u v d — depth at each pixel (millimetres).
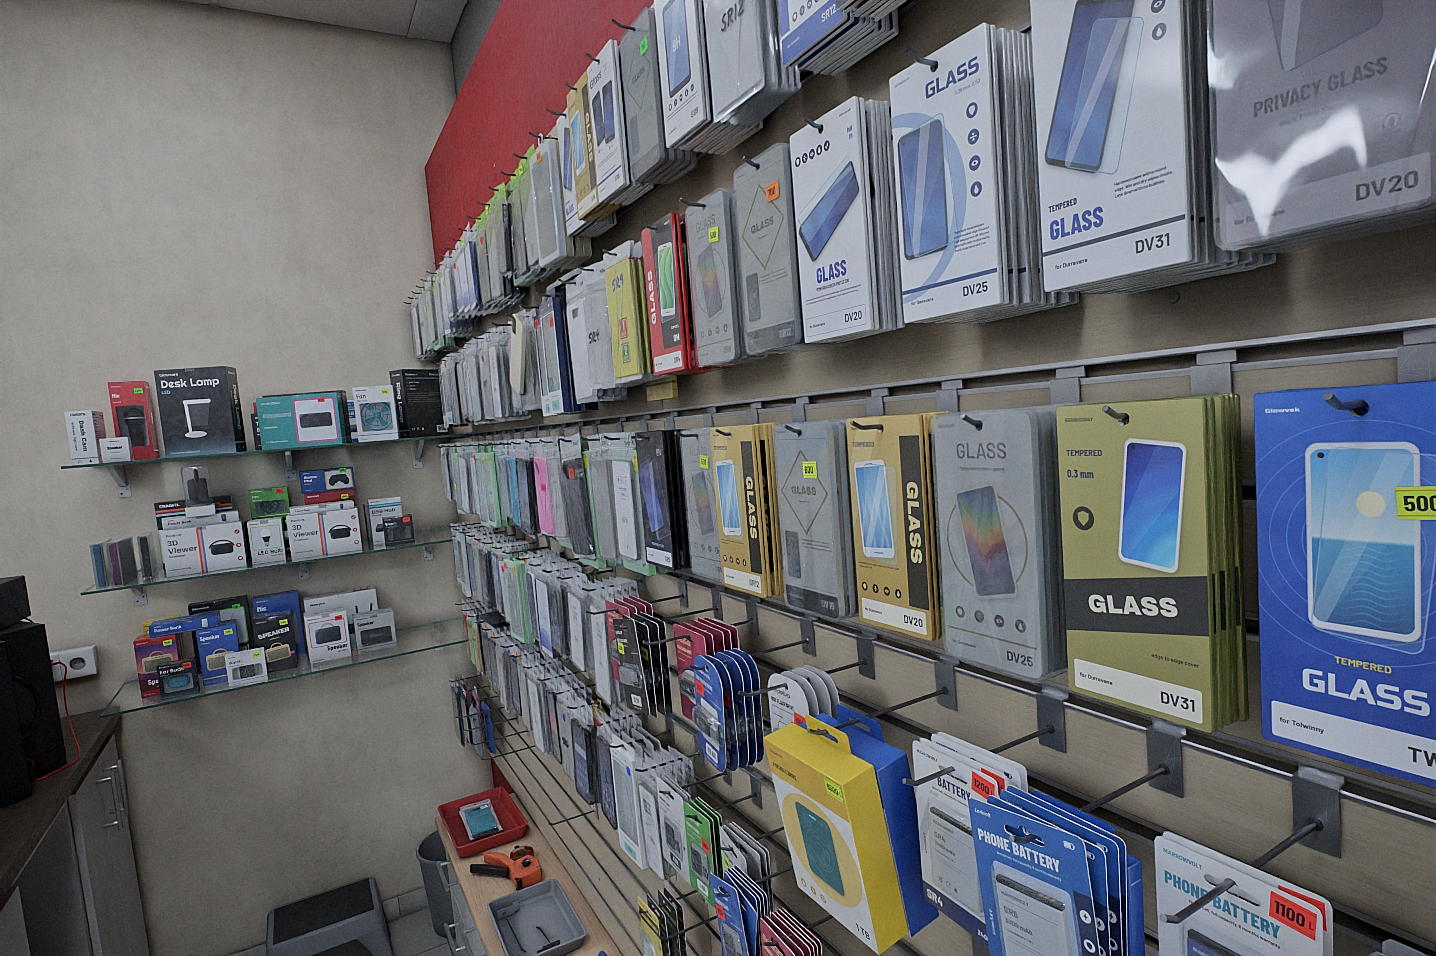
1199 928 432
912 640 757
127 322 2352
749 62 727
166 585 2422
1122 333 534
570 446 1323
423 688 2818
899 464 628
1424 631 342
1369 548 356
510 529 2162
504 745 2587
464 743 2742
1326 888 461
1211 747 514
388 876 2777
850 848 607
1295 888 393
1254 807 492
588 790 1458
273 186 2533
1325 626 375
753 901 833
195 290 2436
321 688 2651
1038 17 459
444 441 2829
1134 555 444
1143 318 520
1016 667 526
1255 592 477
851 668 850
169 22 2380
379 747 2749
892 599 653
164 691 2179
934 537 616
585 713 1471
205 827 2493
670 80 861
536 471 1540
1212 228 413
